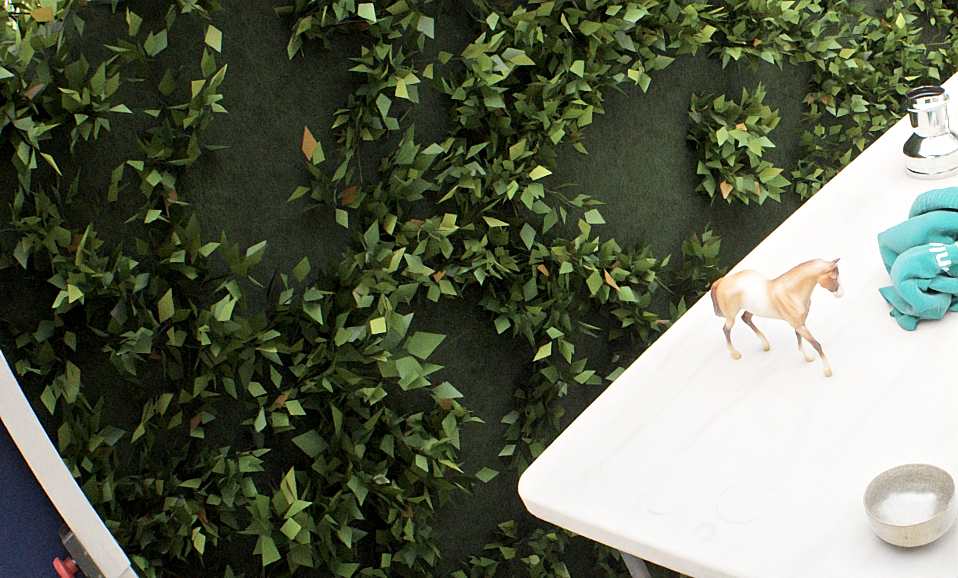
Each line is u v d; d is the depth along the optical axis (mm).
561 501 1050
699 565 941
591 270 1442
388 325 1035
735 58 1613
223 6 817
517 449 1415
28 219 558
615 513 1018
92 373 746
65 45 606
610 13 1310
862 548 917
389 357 1089
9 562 475
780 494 1001
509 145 1295
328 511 1002
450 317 1278
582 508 1034
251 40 871
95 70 671
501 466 1415
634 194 1596
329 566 1031
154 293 776
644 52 1392
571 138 1281
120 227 757
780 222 2015
